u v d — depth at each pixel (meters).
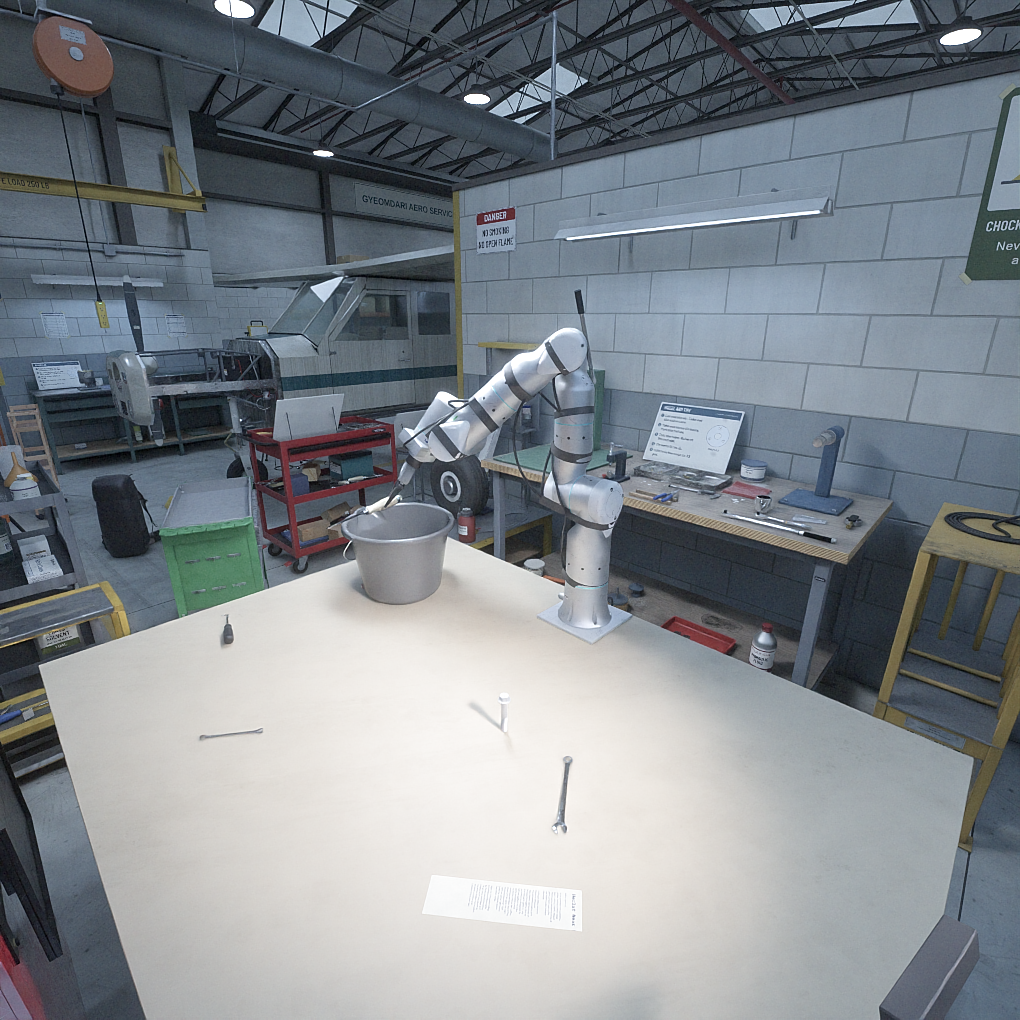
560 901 0.805
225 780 1.013
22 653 2.390
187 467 6.008
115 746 1.087
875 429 2.200
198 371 7.023
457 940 0.751
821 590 1.792
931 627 2.222
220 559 2.289
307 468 3.546
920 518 2.162
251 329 5.582
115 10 4.784
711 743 1.117
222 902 0.795
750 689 1.283
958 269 1.899
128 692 1.249
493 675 1.331
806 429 2.384
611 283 2.879
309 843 0.892
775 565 2.625
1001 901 1.505
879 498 2.209
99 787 0.989
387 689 1.276
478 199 3.378
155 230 6.457
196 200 5.971
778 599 2.654
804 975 0.707
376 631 1.514
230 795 0.981
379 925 0.769
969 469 2.014
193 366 6.985
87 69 2.750
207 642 1.451
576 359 1.272
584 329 2.569
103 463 6.160
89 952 1.366
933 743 1.111
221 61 5.591
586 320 3.043
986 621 1.982
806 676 1.906
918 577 1.604
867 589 2.361
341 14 7.523
